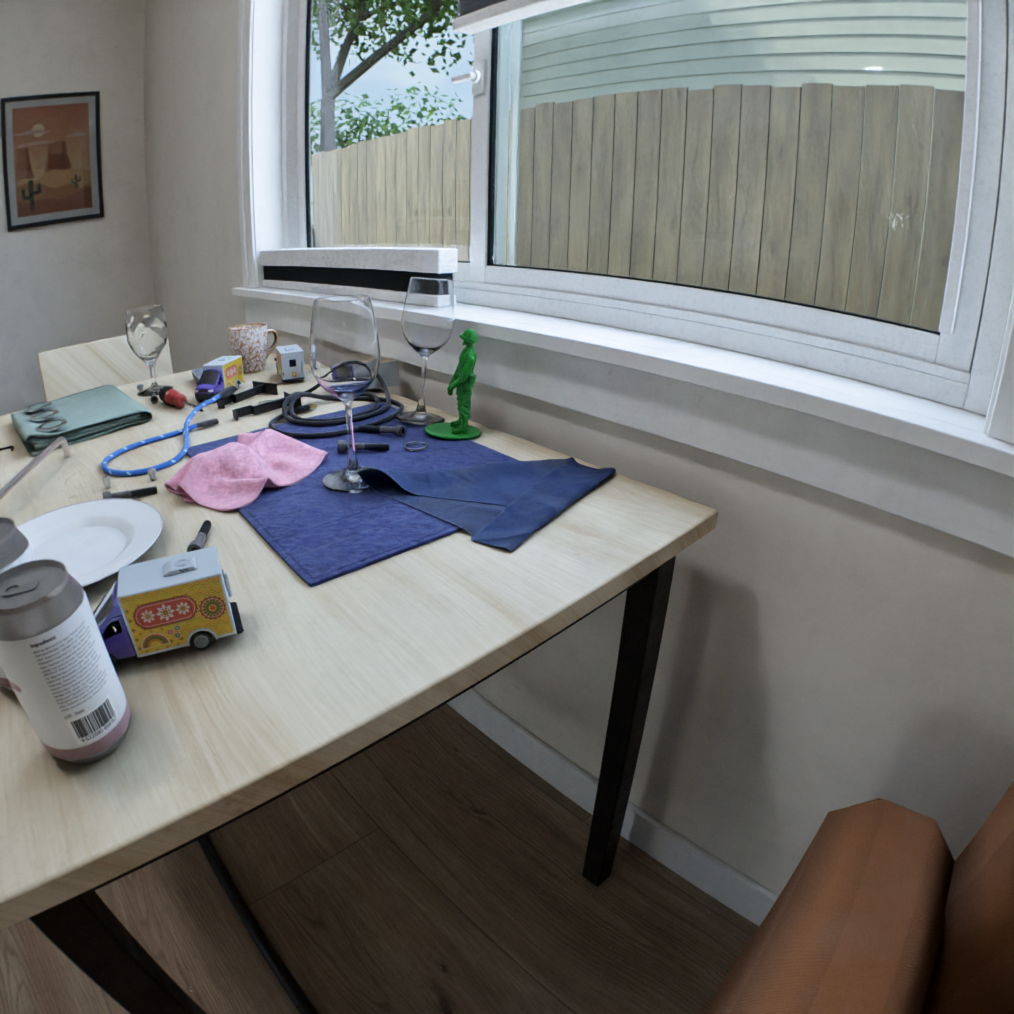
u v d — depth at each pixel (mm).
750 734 794
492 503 653
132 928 770
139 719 344
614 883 958
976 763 553
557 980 785
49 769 291
